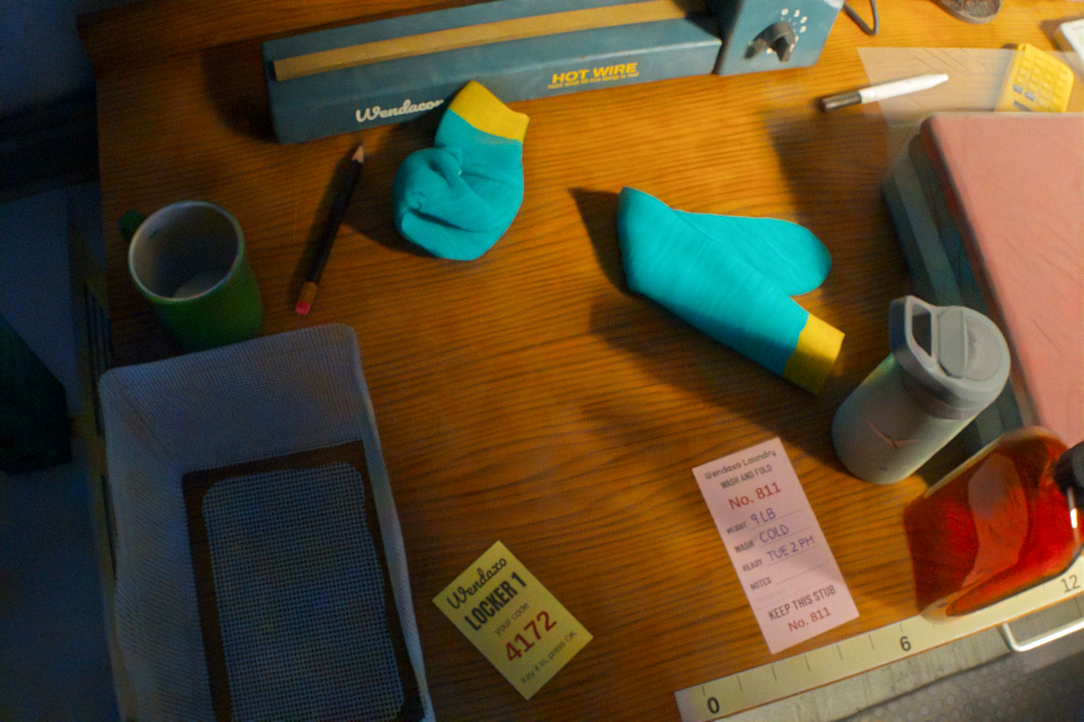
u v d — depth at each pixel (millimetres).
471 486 685
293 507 671
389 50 751
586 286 748
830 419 721
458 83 757
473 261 750
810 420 720
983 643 1576
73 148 891
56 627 723
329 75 746
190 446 644
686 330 740
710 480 697
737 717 1512
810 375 718
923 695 1534
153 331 712
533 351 725
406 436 695
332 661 635
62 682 708
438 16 775
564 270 752
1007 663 1561
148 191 756
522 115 793
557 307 740
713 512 689
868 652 658
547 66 765
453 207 722
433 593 656
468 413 705
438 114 787
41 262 838
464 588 657
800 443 713
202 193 758
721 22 781
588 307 741
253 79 802
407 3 834
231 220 641
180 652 586
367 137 786
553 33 775
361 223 756
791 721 1514
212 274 724
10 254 839
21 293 826
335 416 656
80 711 701
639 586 667
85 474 771
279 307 725
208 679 624
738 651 654
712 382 726
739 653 654
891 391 613
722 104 823
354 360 583
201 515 664
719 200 785
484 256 752
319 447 688
